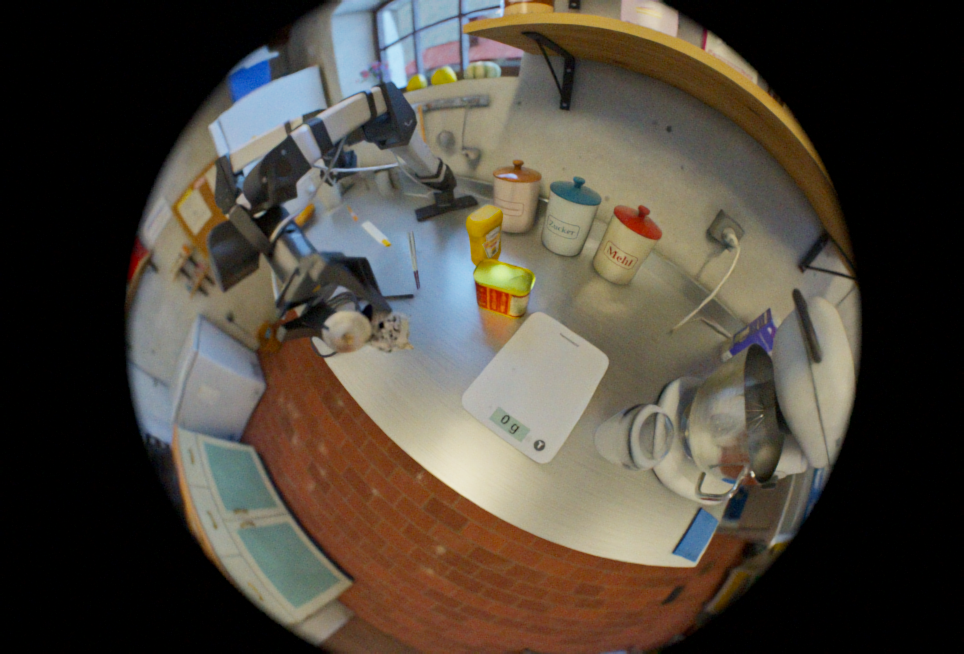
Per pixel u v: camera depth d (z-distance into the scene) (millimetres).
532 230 532
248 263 104
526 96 293
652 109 173
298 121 139
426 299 417
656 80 107
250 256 104
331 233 576
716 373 184
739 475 78
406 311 403
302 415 1008
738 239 208
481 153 503
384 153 674
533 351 343
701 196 246
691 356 348
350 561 518
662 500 208
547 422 287
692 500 188
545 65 197
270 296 1230
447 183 485
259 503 380
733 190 170
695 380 283
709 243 302
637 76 124
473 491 250
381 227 560
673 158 232
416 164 360
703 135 139
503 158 486
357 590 365
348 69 278
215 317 686
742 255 240
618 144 291
